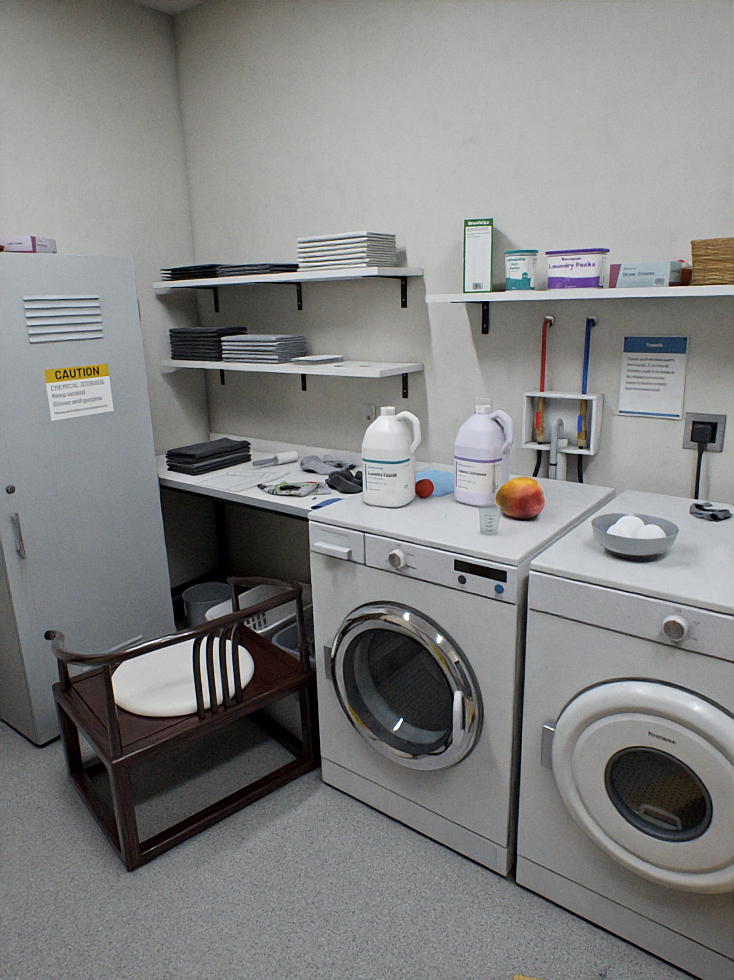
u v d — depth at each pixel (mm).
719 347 2020
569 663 1616
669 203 2011
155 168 3103
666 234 2036
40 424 2356
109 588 2673
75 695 2202
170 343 3214
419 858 1996
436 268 2539
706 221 1963
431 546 1786
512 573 1650
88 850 2061
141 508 2739
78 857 2036
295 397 3142
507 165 2283
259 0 2746
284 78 2761
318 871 1961
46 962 1706
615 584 1496
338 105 2634
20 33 2561
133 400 2638
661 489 2221
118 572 2696
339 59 2583
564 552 1665
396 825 2125
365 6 2465
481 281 2237
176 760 2462
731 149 1884
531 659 1679
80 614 2587
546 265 2282
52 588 2480
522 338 2395
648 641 1482
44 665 2498
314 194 2805
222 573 3691
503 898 1852
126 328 2568
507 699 1752
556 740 1638
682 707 1425
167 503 3433
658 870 1549
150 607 2846
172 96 3118
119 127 2935
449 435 2676
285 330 3083
